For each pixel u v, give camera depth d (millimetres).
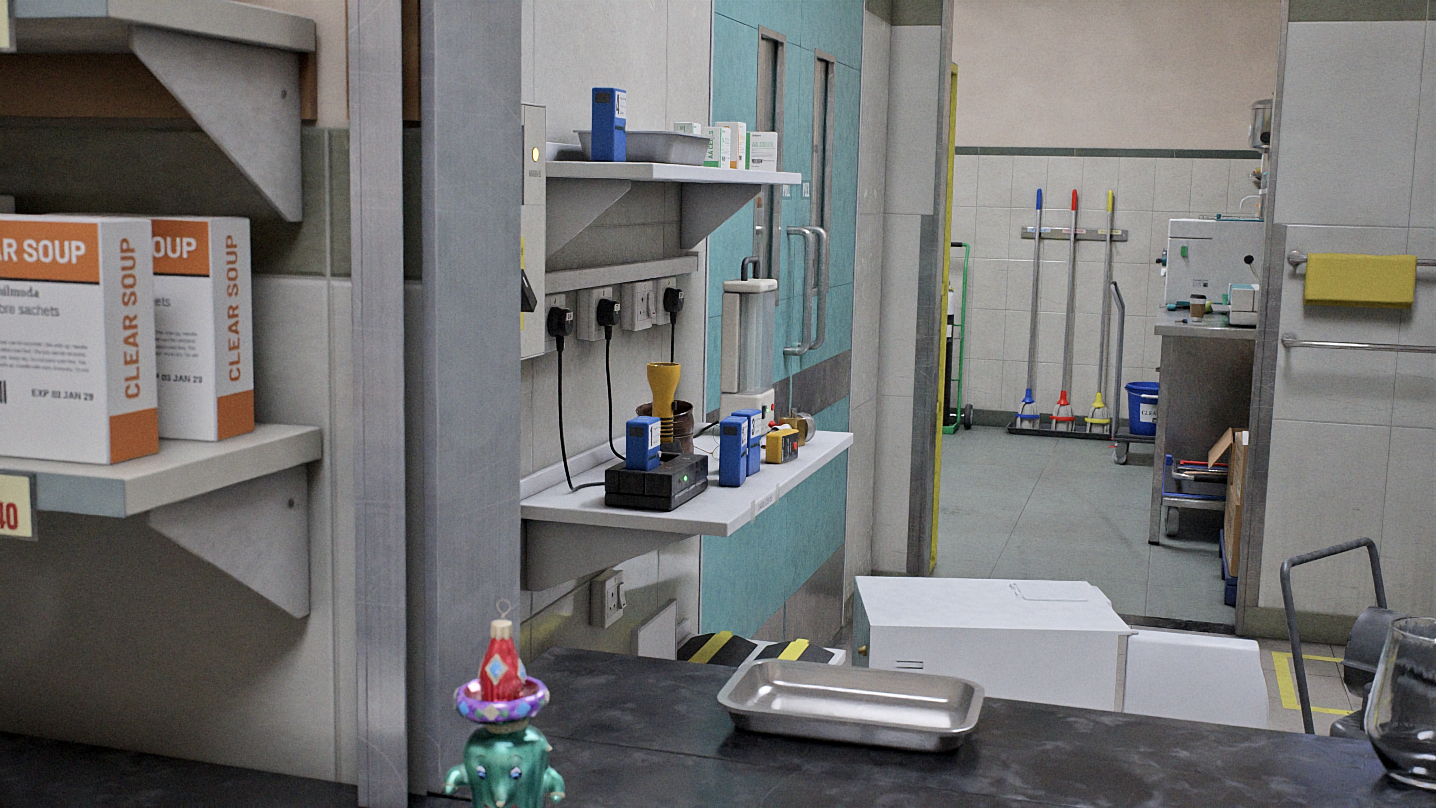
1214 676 3339
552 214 2199
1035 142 8663
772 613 3791
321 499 1025
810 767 1086
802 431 2752
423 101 960
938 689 1215
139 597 1079
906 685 1221
